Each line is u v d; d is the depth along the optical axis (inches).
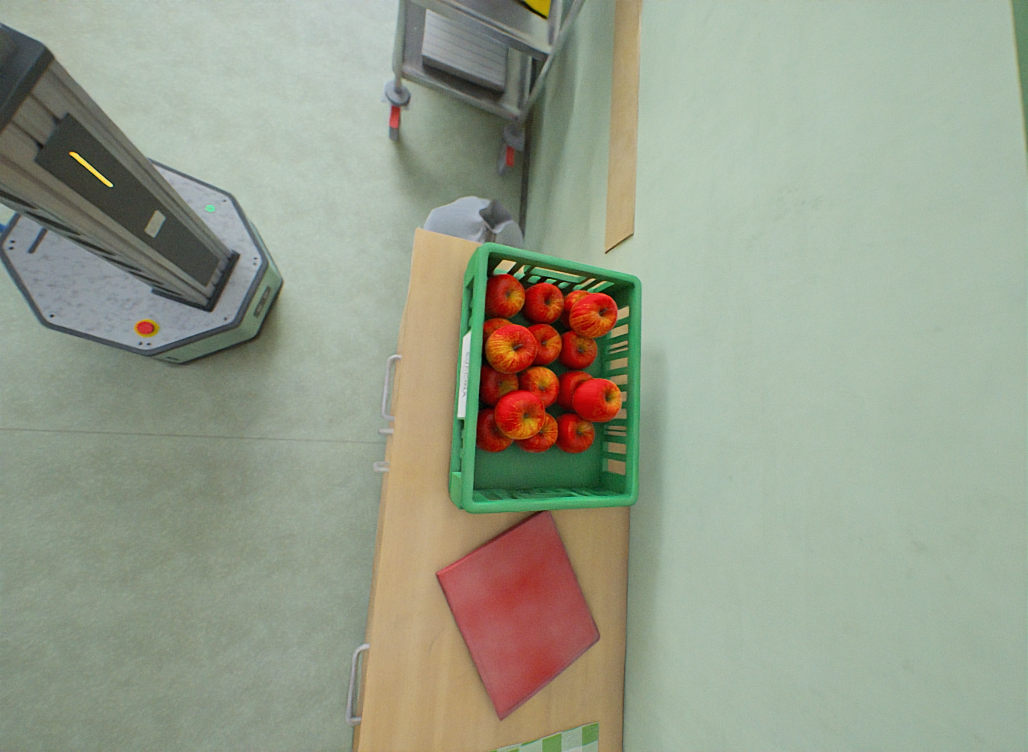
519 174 67.50
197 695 44.67
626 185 35.80
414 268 25.61
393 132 56.35
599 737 27.64
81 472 42.63
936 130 15.37
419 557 24.08
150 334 38.05
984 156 14.02
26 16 44.35
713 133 26.62
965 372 13.87
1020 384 12.65
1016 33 13.60
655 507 27.94
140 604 43.50
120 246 26.11
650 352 30.36
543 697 26.32
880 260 16.67
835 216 18.58
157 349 38.23
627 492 25.58
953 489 13.83
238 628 46.68
